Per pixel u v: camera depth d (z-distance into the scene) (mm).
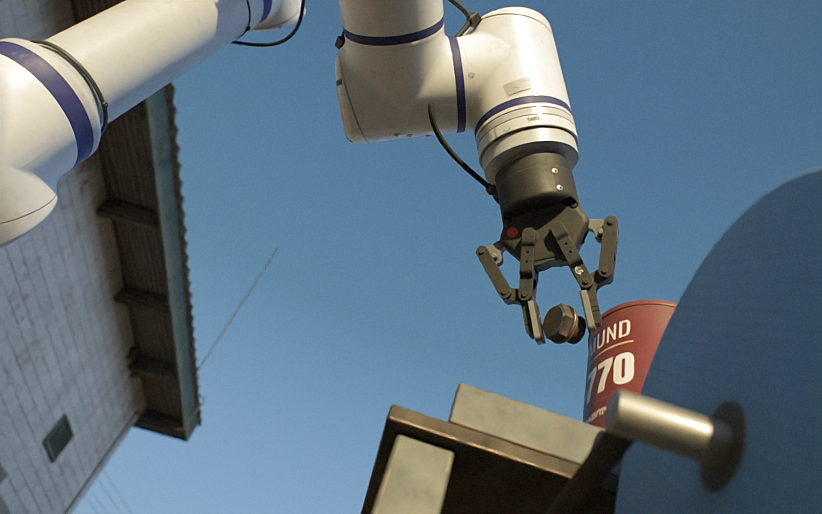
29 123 691
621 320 607
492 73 646
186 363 6003
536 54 648
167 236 4817
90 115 756
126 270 5277
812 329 248
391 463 415
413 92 645
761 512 243
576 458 430
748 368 288
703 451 282
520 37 653
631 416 284
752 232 328
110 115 820
